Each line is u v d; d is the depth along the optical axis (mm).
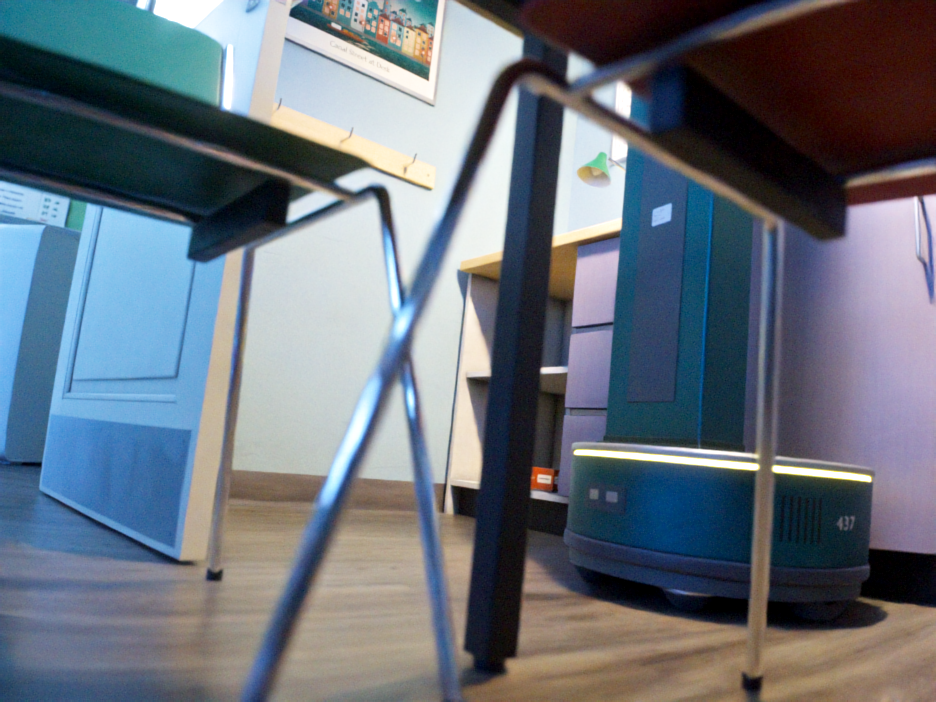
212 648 651
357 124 2335
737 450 1159
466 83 2629
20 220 3258
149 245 1388
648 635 894
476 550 700
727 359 1167
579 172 2431
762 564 660
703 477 1058
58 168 690
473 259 2469
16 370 2400
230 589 915
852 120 453
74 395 1592
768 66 408
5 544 977
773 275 616
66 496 1509
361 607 892
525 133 749
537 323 723
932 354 1282
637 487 1111
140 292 1378
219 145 585
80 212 5243
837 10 341
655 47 386
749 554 1024
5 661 503
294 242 2177
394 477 2355
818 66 398
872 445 1349
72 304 1740
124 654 592
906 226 1357
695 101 384
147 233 1411
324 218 720
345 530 1675
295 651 675
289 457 2134
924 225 1326
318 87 2254
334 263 2257
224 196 742
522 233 725
